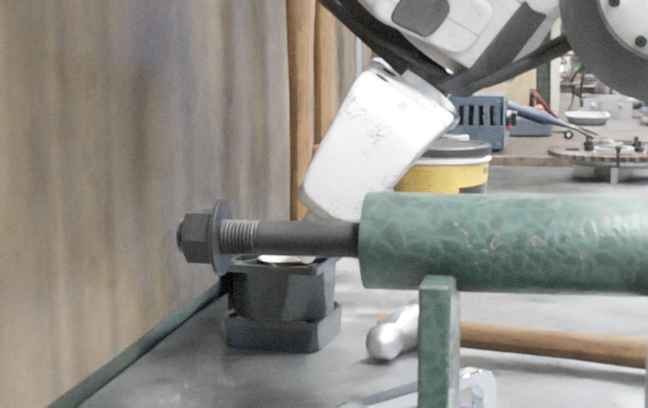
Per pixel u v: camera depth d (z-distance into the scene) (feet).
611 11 1.827
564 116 8.481
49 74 1.845
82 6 1.965
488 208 1.260
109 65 2.095
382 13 2.093
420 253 1.259
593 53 1.896
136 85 2.233
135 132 2.235
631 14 1.811
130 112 2.205
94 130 2.035
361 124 2.096
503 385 2.198
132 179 2.225
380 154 2.097
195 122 2.602
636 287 1.234
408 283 1.282
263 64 3.180
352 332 2.601
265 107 3.213
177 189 2.490
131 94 2.208
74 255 1.961
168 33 2.406
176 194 2.484
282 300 2.436
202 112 2.651
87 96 2.000
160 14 2.355
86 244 2.011
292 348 2.444
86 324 2.017
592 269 1.229
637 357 2.210
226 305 2.863
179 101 2.489
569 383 2.202
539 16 2.194
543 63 2.174
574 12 1.894
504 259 1.243
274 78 3.305
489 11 2.158
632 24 1.814
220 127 2.794
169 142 2.432
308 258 2.356
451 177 3.946
